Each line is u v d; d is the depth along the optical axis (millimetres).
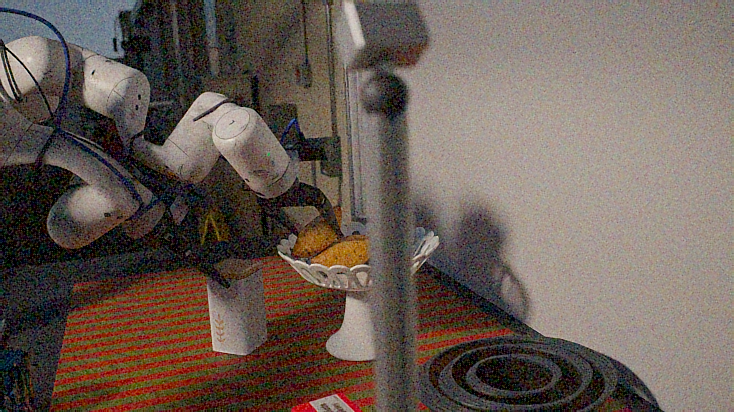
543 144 1133
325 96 2748
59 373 1135
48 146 880
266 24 3627
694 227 846
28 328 1342
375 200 365
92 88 1000
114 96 986
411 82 1617
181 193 1108
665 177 883
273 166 963
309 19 2840
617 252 988
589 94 1008
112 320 1362
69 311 1424
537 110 1139
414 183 1669
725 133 787
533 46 1129
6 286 1612
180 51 9913
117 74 998
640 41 898
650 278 930
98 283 1601
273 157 957
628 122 936
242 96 3894
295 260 1158
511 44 1191
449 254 1526
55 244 5585
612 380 905
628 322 983
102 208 921
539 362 966
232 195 3980
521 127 1190
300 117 3168
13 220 4721
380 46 337
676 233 876
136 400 1031
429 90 1528
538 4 1102
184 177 952
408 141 361
